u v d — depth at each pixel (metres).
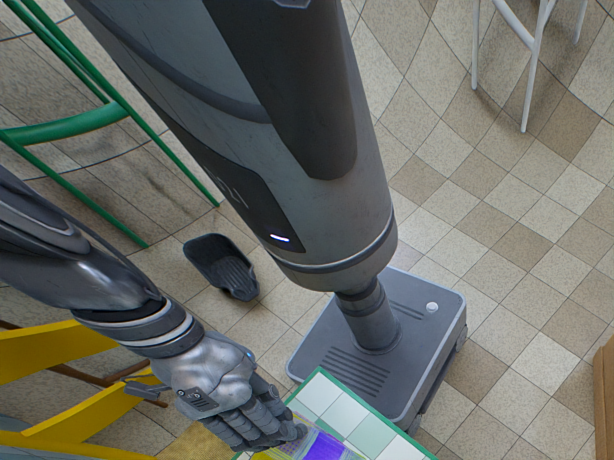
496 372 1.623
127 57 0.591
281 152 0.596
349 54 0.631
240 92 0.557
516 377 1.617
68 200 1.790
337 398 0.799
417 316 1.370
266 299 1.723
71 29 1.935
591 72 2.013
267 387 0.645
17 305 1.673
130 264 0.428
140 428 1.560
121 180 1.830
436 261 1.772
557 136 1.960
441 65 2.036
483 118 1.988
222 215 1.829
